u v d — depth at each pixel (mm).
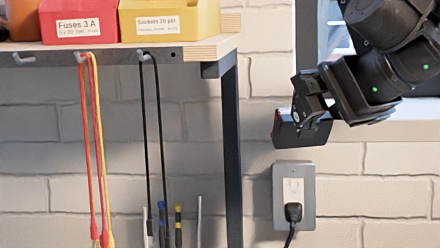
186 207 1047
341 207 1008
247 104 993
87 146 708
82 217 1080
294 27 1111
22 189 1085
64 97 1036
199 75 994
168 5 902
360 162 987
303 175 953
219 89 994
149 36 751
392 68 587
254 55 974
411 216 995
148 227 720
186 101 1007
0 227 1108
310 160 988
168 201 1050
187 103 1007
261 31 964
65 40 772
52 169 1068
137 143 1035
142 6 845
